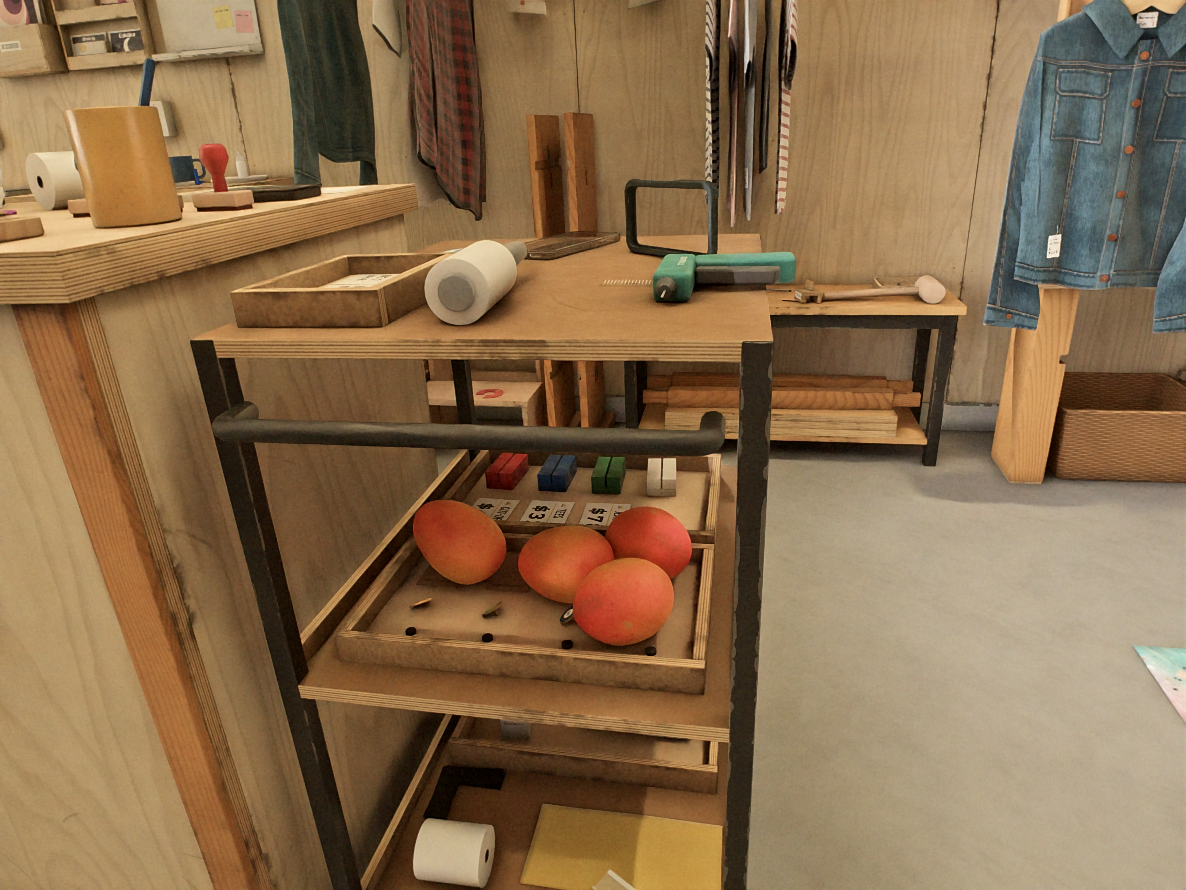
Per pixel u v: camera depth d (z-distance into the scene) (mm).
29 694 721
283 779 812
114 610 653
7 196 2517
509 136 2474
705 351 518
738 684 619
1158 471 2115
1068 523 1947
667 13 2250
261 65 2533
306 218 799
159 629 634
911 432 2329
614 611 667
